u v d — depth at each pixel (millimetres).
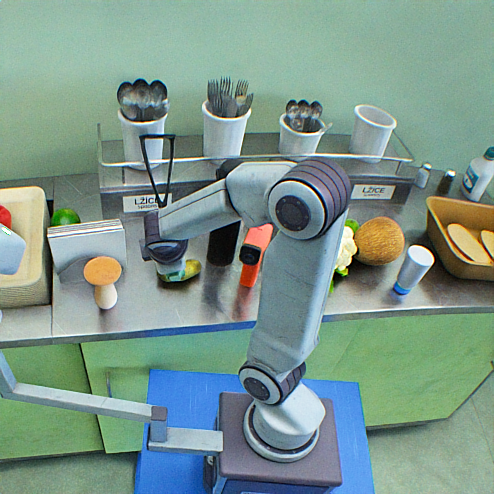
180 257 747
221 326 1032
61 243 1007
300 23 946
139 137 1035
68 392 760
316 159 448
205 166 1148
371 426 1669
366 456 1013
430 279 1079
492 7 984
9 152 1222
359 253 1056
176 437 811
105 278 943
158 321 1030
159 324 1026
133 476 1729
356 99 1132
